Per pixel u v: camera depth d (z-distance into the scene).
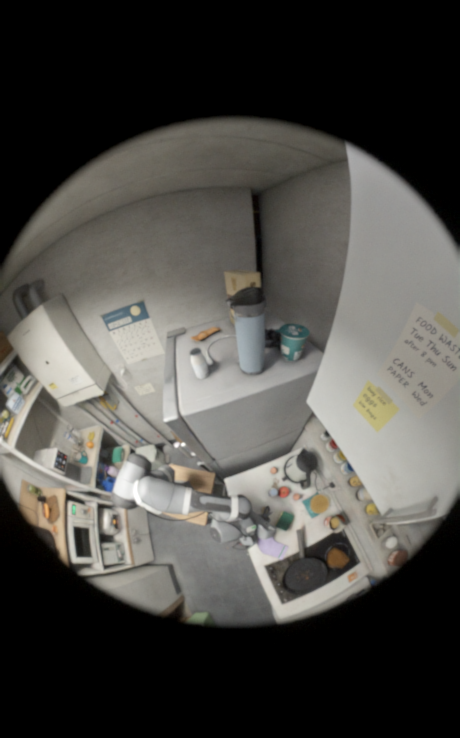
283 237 0.669
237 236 0.711
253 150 0.202
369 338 0.201
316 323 0.710
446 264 0.051
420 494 0.109
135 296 0.752
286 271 0.779
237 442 0.647
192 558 0.908
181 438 0.484
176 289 0.814
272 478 0.822
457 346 0.070
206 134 0.116
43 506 0.331
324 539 0.502
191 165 0.263
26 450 0.494
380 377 0.196
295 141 0.131
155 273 0.714
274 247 0.781
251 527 0.464
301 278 0.690
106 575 0.336
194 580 0.718
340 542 0.461
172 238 0.624
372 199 0.088
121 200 0.353
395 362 0.164
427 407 0.120
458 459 0.059
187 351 0.634
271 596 0.301
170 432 1.724
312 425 0.864
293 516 0.620
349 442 0.295
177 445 0.578
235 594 0.600
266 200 0.619
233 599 0.552
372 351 0.201
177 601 0.442
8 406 0.348
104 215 0.406
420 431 0.131
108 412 1.126
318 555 0.441
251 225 0.684
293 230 0.580
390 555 0.214
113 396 1.130
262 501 0.730
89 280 0.583
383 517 0.157
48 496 0.435
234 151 0.208
